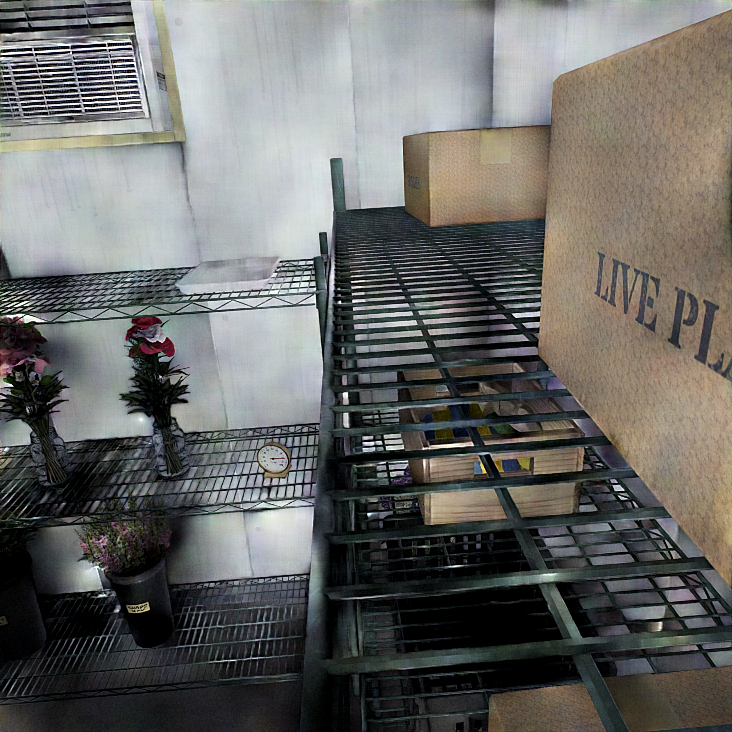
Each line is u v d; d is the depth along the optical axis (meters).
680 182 0.158
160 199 1.716
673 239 0.163
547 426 0.948
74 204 1.709
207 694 1.905
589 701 0.461
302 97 1.634
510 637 1.222
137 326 1.548
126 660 2.055
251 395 1.965
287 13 1.556
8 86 1.467
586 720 0.446
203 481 2.080
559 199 0.261
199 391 1.950
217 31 1.564
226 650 2.070
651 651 0.949
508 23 1.461
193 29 1.559
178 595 2.260
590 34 1.007
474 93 1.652
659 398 0.177
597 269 0.221
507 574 0.158
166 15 1.540
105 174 1.683
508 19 1.458
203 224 1.749
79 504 2.090
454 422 0.246
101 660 2.062
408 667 0.134
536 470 0.835
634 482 0.965
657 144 0.170
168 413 1.646
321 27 1.572
